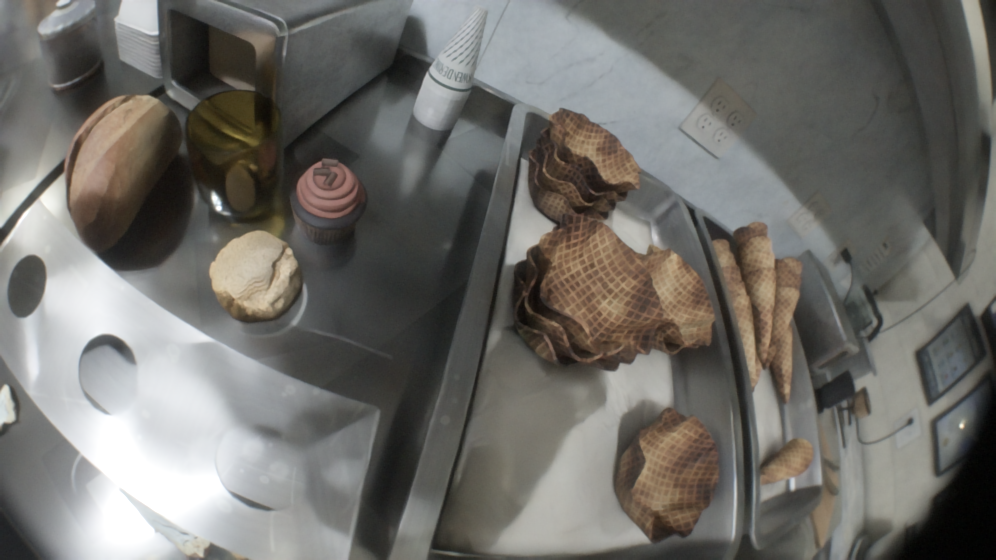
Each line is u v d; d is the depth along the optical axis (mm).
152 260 170
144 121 164
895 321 387
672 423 202
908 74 186
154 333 83
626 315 249
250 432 135
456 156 404
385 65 450
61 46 152
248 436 133
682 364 294
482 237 242
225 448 119
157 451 54
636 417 238
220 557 62
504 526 143
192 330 93
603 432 219
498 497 159
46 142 145
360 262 258
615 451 207
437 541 125
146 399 64
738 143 455
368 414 105
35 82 154
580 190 321
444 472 122
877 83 259
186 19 244
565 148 313
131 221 160
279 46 202
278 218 250
